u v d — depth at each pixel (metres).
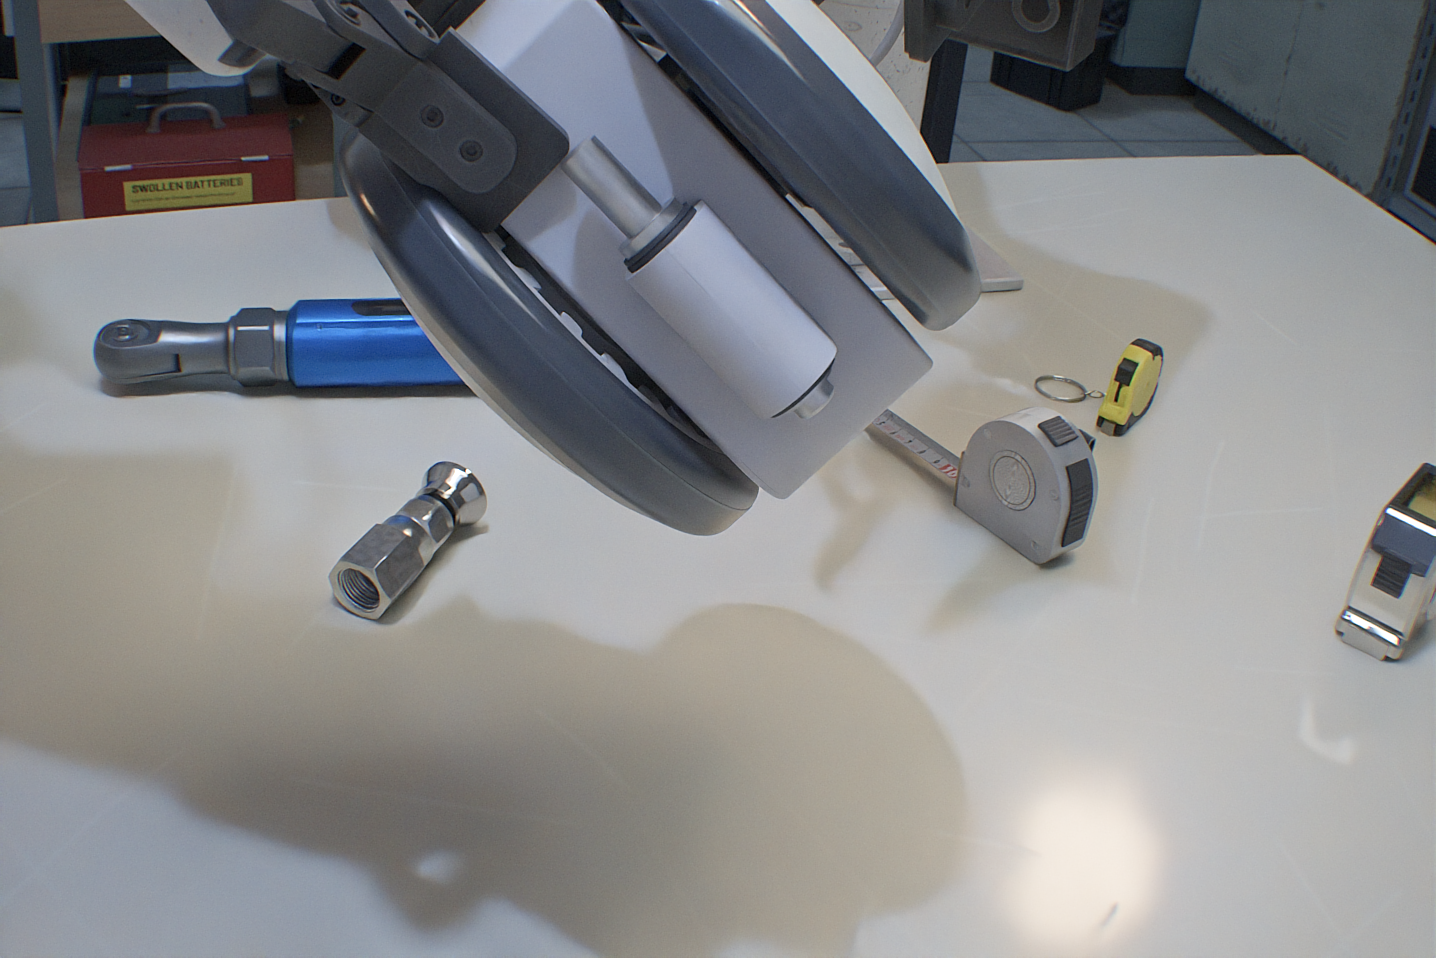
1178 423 0.813
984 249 0.957
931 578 0.677
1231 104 3.615
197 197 1.745
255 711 0.568
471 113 0.343
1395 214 3.222
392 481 0.703
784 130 0.336
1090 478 0.672
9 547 0.634
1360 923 0.520
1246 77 3.545
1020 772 0.577
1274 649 0.653
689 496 0.378
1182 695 0.623
